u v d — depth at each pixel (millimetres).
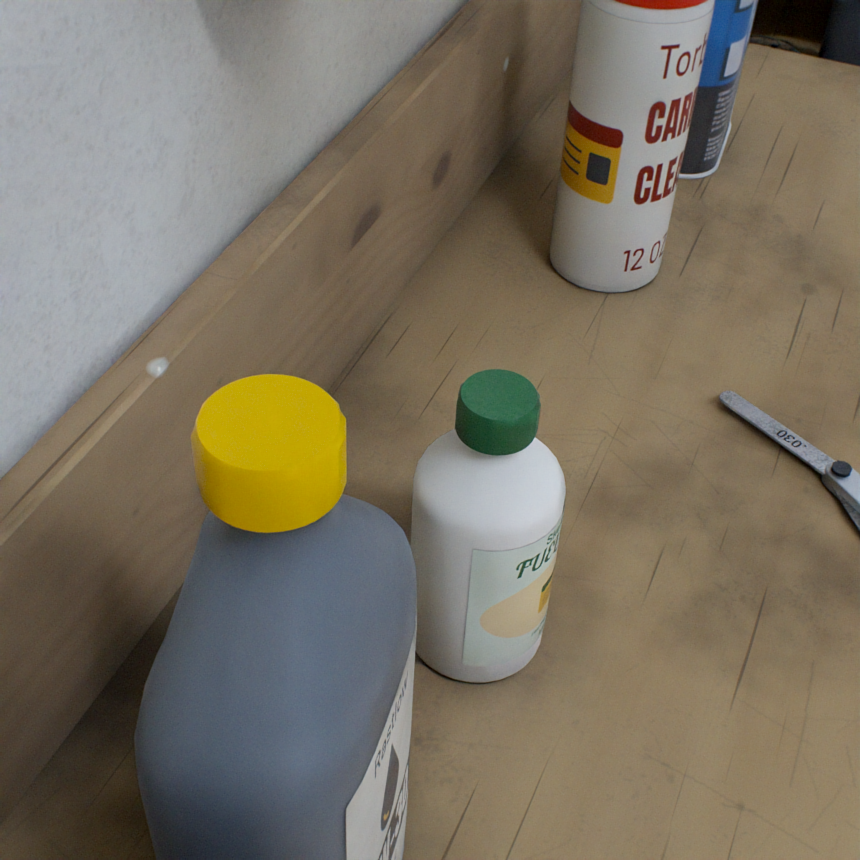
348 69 601
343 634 287
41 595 422
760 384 647
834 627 529
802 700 500
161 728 284
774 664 513
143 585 494
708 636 523
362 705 297
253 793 279
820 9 1963
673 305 695
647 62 601
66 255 425
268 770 279
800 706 498
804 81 906
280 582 276
